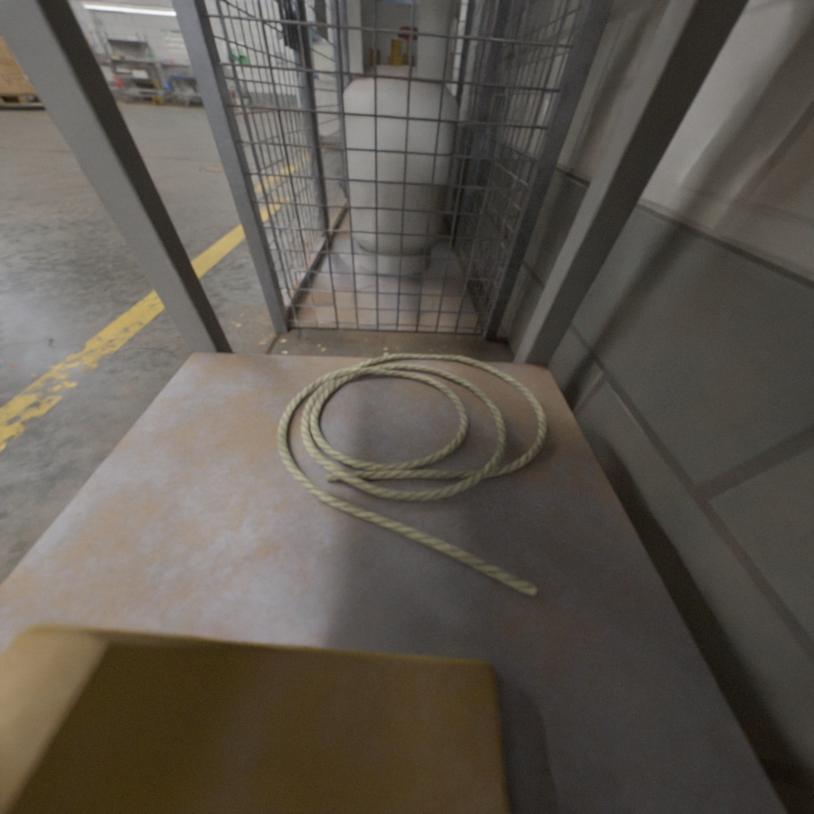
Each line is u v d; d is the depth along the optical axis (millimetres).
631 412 417
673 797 197
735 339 292
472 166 1156
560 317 457
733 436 291
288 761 152
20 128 3562
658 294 380
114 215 348
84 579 265
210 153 3010
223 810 132
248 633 245
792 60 258
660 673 241
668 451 359
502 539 309
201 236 1356
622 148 312
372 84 790
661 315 375
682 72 269
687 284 343
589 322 512
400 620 256
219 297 975
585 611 268
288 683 167
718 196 314
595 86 523
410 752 180
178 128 4485
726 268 303
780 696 249
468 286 1134
